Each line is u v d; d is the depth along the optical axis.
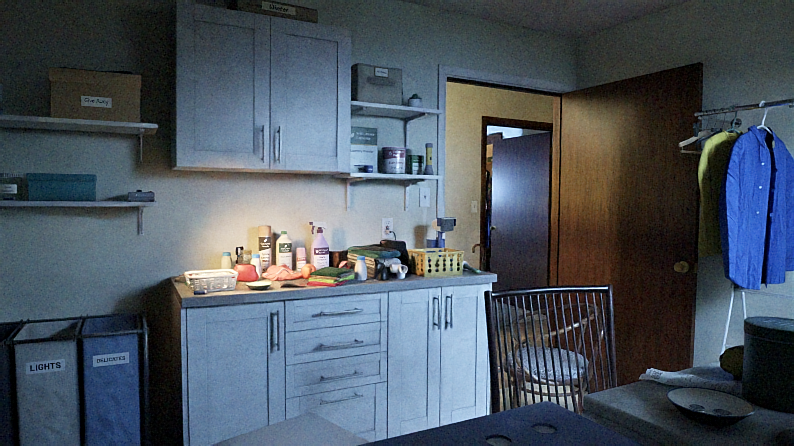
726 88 2.720
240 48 2.278
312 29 2.420
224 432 2.074
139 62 2.360
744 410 0.689
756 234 2.249
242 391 2.101
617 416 0.733
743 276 2.189
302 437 1.421
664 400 0.767
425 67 3.073
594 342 3.359
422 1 2.982
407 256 2.716
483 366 2.668
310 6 2.728
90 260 2.302
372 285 2.304
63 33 2.213
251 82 2.307
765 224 2.240
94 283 2.313
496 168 6.426
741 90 2.651
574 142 3.490
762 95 2.560
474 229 5.034
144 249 2.405
